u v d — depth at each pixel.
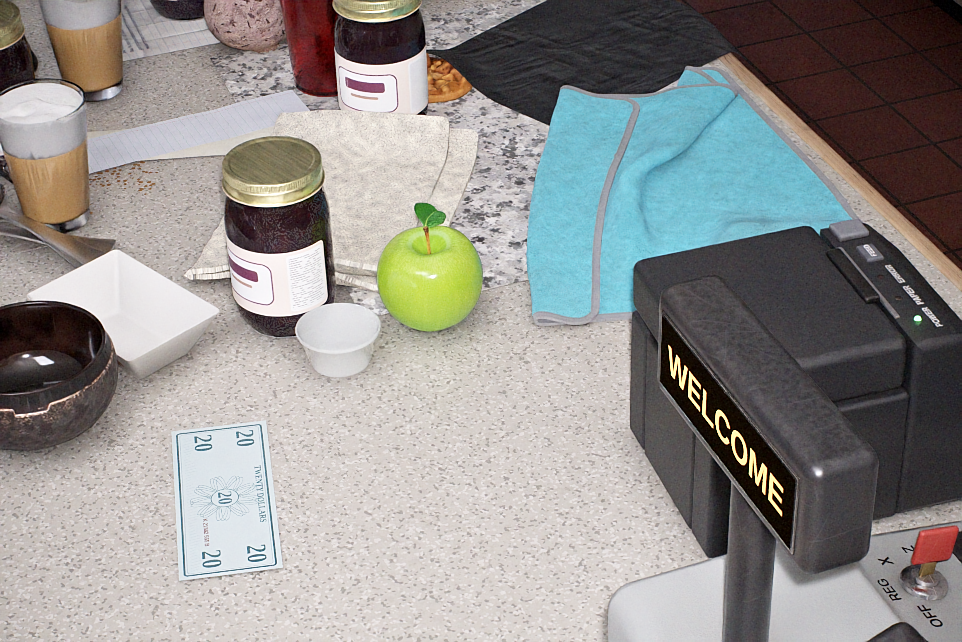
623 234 1.573
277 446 1.394
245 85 1.820
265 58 1.862
